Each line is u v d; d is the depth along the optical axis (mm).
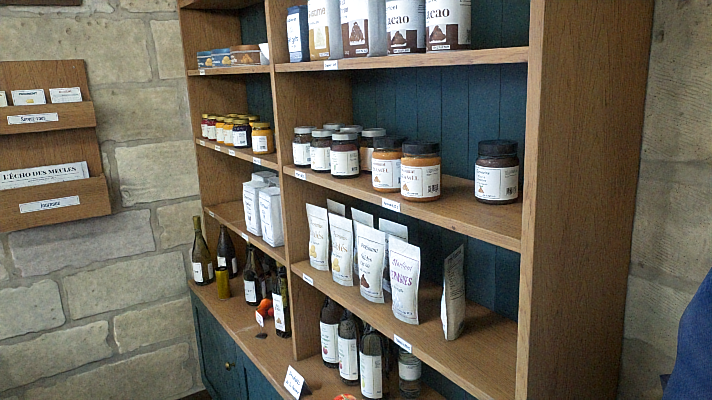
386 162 1116
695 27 790
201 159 2295
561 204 794
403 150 1047
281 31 1442
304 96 1517
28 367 2153
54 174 2043
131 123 2192
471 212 961
